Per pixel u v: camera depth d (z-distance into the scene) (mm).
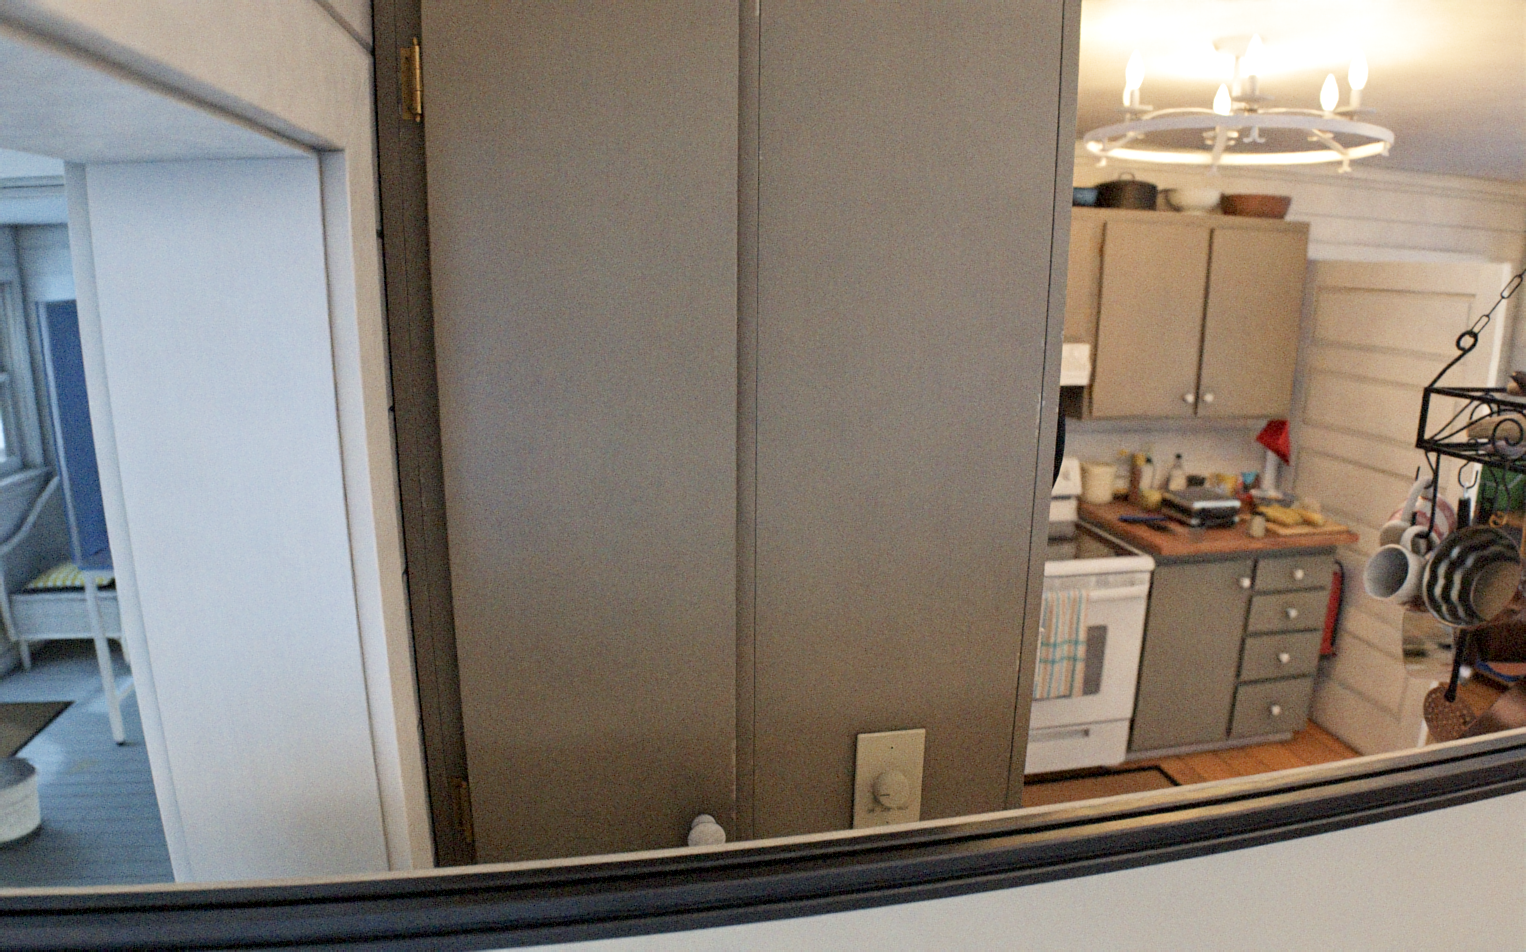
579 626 799
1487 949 676
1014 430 849
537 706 810
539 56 688
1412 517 1204
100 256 528
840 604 858
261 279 549
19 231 4472
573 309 737
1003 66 769
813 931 536
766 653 857
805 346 796
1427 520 1213
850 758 899
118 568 577
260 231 542
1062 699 3457
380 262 714
